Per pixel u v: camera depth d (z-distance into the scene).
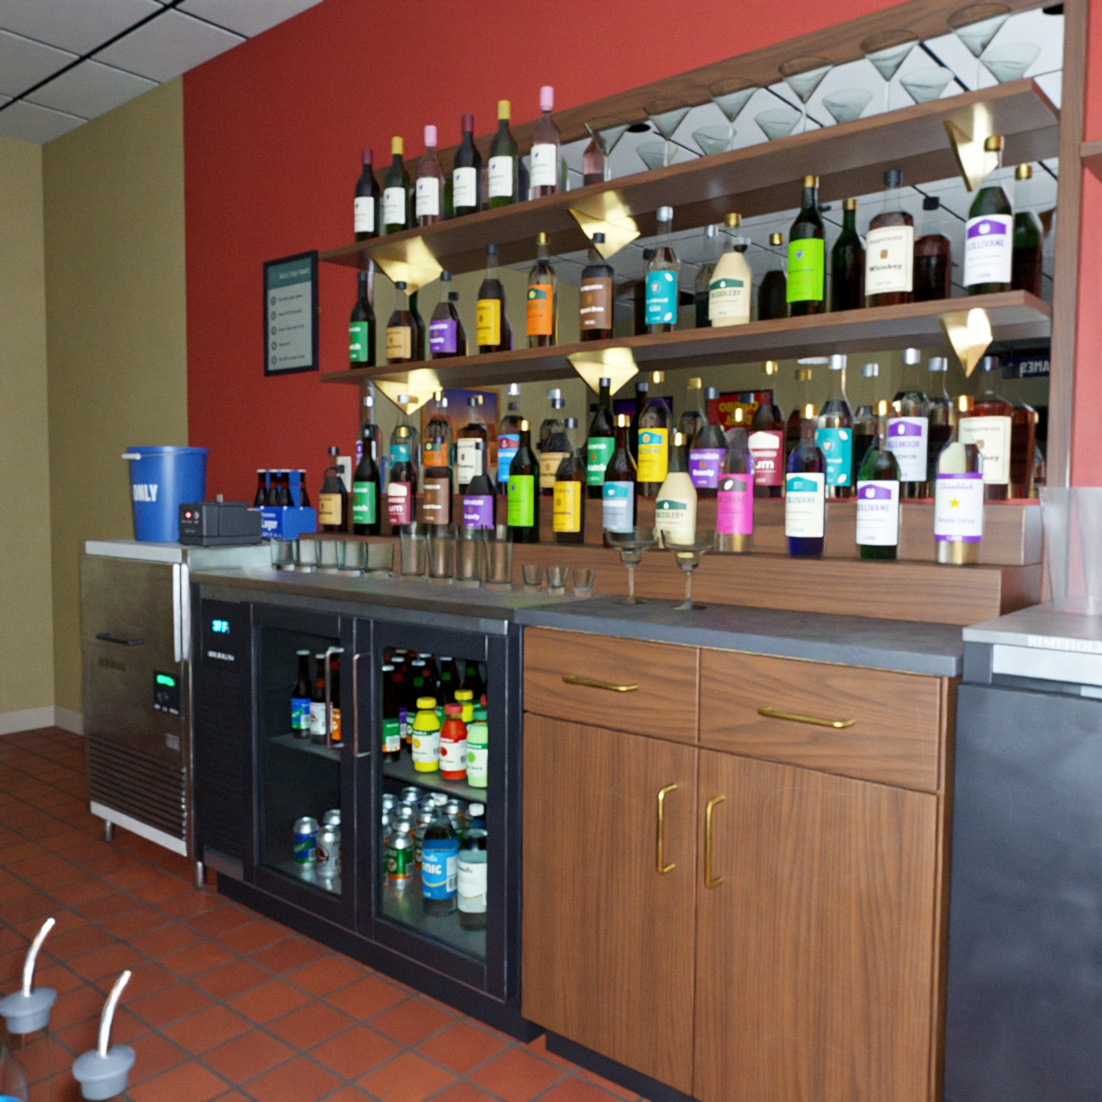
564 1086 1.897
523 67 2.681
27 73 3.802
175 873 2.935
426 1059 1.984
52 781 3.848
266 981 2.294
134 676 2.956
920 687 1.413
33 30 3.445
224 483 3.718
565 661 1.840
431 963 2.094
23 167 4.545
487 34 2.761
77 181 4.384
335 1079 1.914
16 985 2.267
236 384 3.639
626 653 1.748
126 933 2.537
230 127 3.595
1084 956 1.271
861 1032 1.493
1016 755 1.314
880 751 1.455
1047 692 1.306
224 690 2.627
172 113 3.848
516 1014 2.056
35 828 3.315
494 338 2.589
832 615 1.835
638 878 1.751
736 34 2.264
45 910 2.671
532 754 1.903
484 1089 1.886
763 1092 1.606
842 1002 1.511
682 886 1.691
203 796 2.729
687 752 1.674
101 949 2.448
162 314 3.959
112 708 3.055
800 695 1.535
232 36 3.478
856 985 1.495
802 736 1.535
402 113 2.999
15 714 4.621
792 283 2.028
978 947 1.357
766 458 2.107
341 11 3.165
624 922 1.776
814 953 1.537
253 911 2.675
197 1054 1.996
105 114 4.194
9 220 4.509
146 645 2.861
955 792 1.368
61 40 3.520
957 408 1.742
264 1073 1.932
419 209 2.732
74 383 4.483
